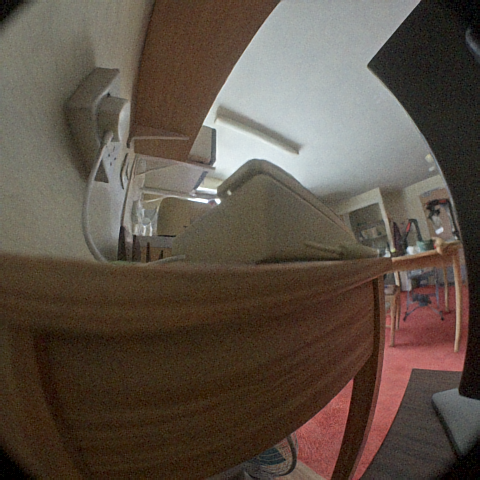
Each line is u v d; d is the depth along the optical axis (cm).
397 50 6.3
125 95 23.8
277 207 10.0
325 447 29.7
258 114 151.8
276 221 9.6
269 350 8.1
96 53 8.5
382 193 307.7
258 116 154.5
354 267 10.7
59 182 11.4
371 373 14.9
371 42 57.2
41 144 7.2
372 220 358.6
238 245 10.9
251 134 172.1
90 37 6.2
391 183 270.0
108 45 9.6
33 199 7.8
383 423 29.6
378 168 227.5
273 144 188.3
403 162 197.4
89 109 9.5
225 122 153.9
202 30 18.9
